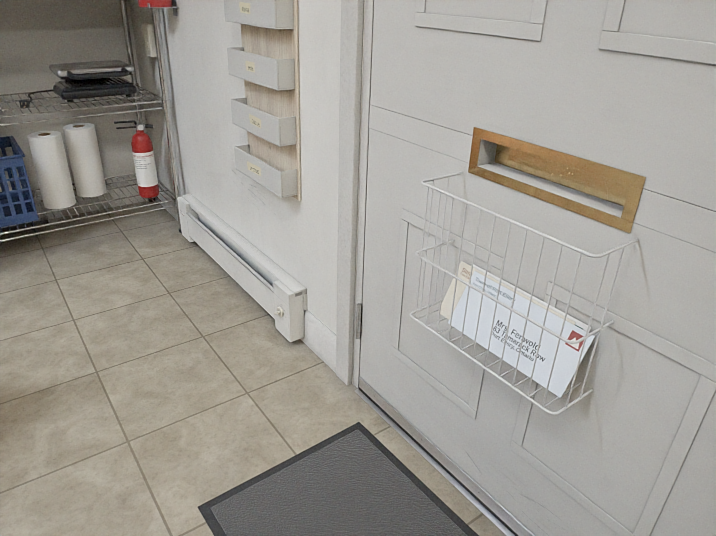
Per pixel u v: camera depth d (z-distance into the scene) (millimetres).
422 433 1232
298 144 1343
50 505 1075
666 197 654
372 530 1053
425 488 1150
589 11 672
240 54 1370
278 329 1612
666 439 735
